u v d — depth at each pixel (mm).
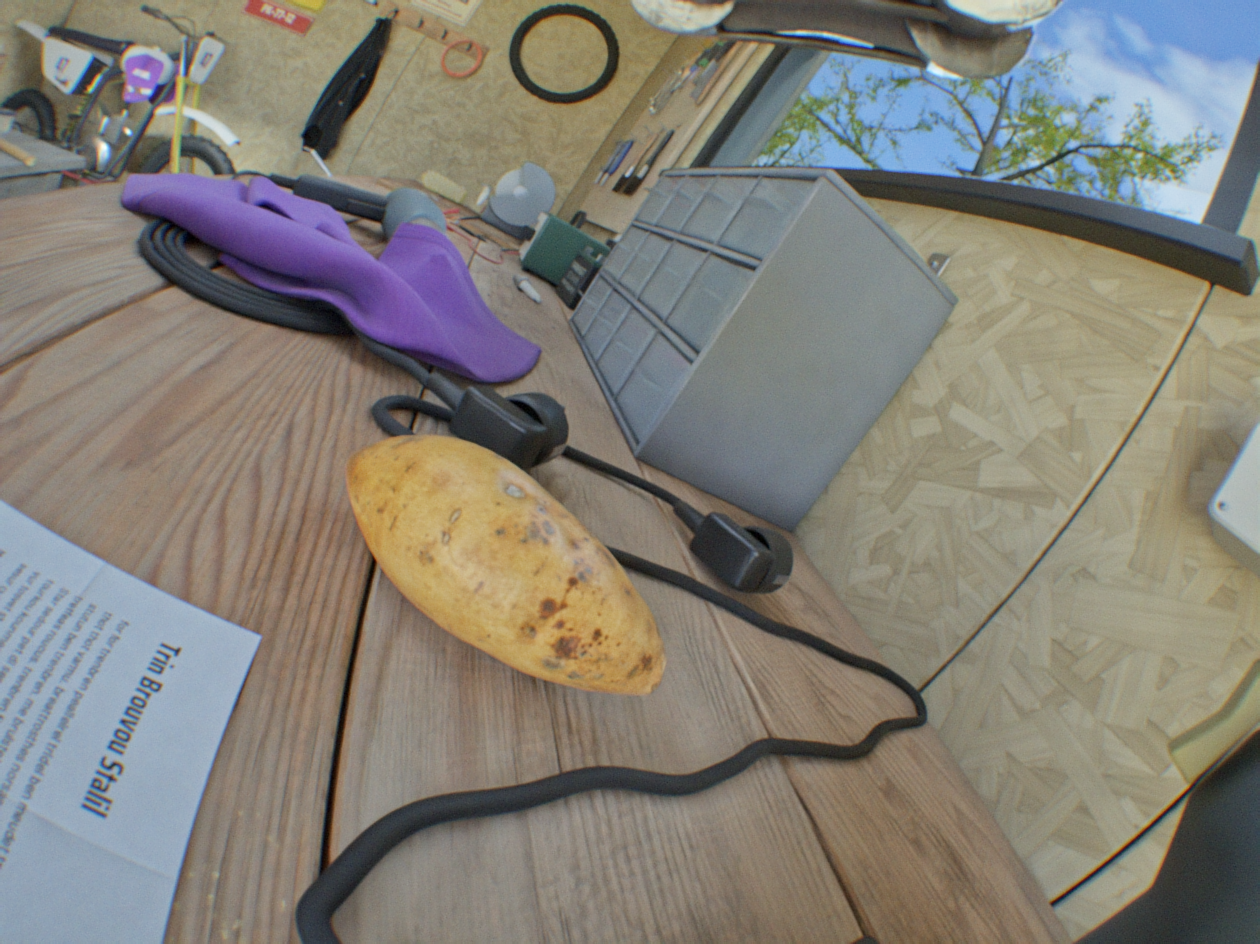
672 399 376
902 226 480
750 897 125
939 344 399
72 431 111
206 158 1734
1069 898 173
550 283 1007
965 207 399
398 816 92
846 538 415
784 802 168
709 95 1196
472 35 2147
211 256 263
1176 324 227
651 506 333
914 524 365
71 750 59
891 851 168
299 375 221
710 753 172
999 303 356
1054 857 192
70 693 67
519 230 1537
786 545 293
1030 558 280
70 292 151
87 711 67
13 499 83
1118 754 191
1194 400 210
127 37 1518
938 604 325
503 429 241
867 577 384
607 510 292
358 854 80
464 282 446
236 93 1947
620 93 2471
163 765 72
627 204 1378
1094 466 260
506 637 132
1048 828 203
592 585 138
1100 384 269
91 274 169
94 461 111
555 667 136
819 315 365
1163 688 184
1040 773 222
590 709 161
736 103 1139
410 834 92
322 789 92
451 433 263
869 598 375
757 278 343
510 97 2367
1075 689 226
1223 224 222
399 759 110
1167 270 236
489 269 761
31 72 1263
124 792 62
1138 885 147
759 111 1114
